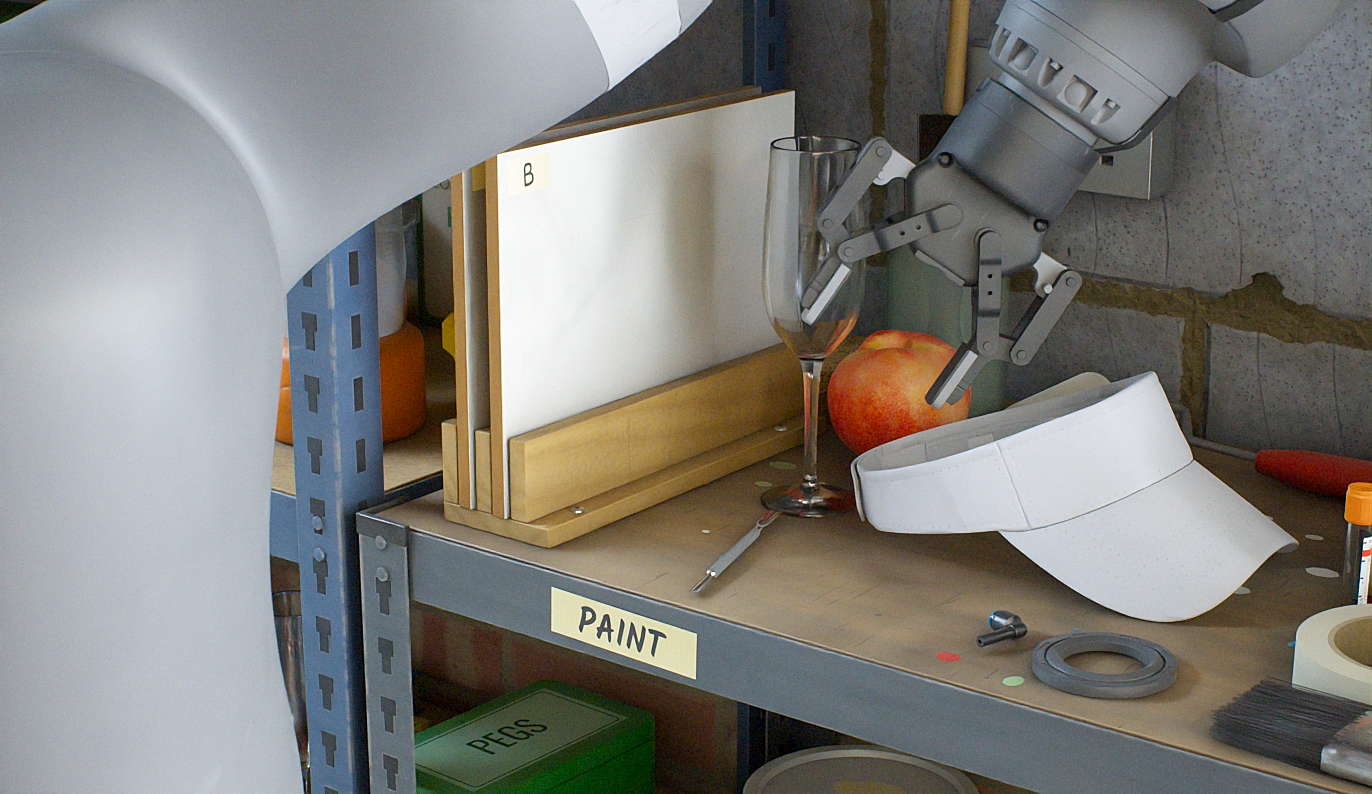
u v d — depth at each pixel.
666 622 1.236
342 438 1.366
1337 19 1.405
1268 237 1.465
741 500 1.393
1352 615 1.146
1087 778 1.093
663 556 1.301
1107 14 1.185
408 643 1.362
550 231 1.312
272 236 0.803
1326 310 1.451
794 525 1.350
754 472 1.444
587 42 0.798
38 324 0.704
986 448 1.236
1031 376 1.596
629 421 1.376
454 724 1.811
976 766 1.132
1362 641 1.145
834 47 1.636
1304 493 1.404
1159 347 1.530
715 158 1.423
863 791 1.625
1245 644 1.176
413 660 2.048
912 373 1.410
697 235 1.422
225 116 0.824
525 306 1.306
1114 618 1.211
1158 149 1.470
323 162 0.834
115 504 0.722
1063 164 1.219
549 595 1.285
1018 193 1.218
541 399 1.331
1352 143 1.416
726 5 1.686
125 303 0.715
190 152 0.755
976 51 1.525
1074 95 1.200
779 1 1.638
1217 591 1.202
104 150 0.733
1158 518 1.224
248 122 0.827
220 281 0.741
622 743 1.795
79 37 0.807
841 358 1.588
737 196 1.448
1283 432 1.488
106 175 0.727
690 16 0.830
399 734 1.385
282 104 0.822
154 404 0.721
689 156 1.402
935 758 1.146
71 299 0.708
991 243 1.241
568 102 0.821
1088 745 1.089
